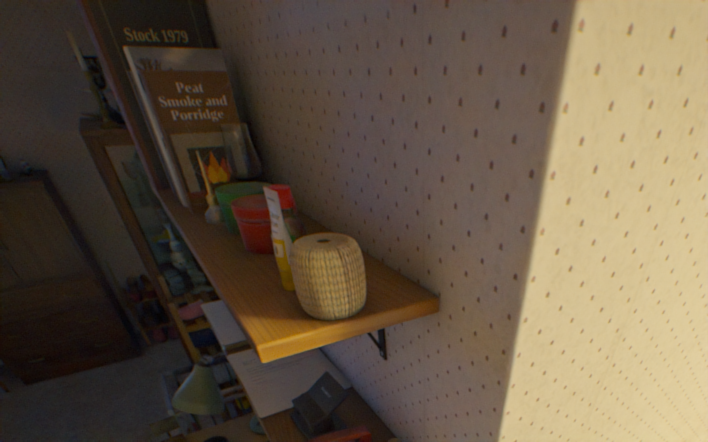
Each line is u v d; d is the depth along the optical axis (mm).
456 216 389
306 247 377
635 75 283
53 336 2792
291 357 992
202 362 1184
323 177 618
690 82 315
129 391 2830
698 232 452
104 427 2540
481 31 289
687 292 524
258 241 560
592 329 450
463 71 316
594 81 268
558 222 325
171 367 3064
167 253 3258
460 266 413
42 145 2567
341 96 484
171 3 748
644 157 335
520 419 480
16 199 2327
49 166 2635
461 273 416
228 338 1038
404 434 746
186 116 663
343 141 522
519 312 368
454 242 407
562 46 247
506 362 409
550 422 528
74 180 2734
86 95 2545
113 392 2821
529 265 338
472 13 290
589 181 317
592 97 274
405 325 571
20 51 2316
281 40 563
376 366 735
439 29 321
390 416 774
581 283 389
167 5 747
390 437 784
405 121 400
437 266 448
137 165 2861
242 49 703
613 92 281
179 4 754
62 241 2536
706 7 282
